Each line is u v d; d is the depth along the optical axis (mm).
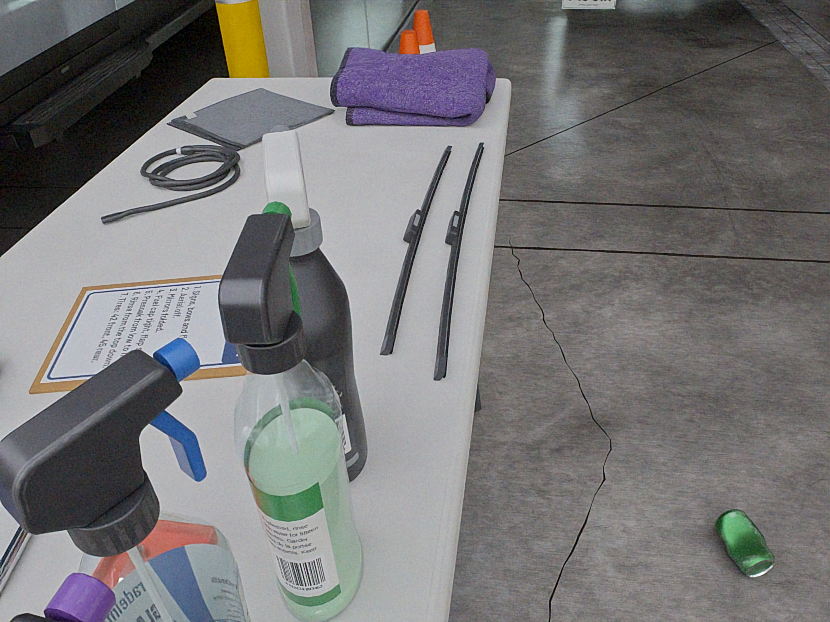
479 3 4946
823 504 1340
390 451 540
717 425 1528
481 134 1049
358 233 819
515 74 3582
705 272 2023
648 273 2031
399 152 1007
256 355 320
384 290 720
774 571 1228
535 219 2321
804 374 1648
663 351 1743
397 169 960
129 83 3789
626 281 2002
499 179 940
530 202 2421
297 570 390
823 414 1537
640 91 3305
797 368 1666
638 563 1259
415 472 522
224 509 500
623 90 3324
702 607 1181
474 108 1050
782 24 4261
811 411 1547
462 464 533
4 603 442
